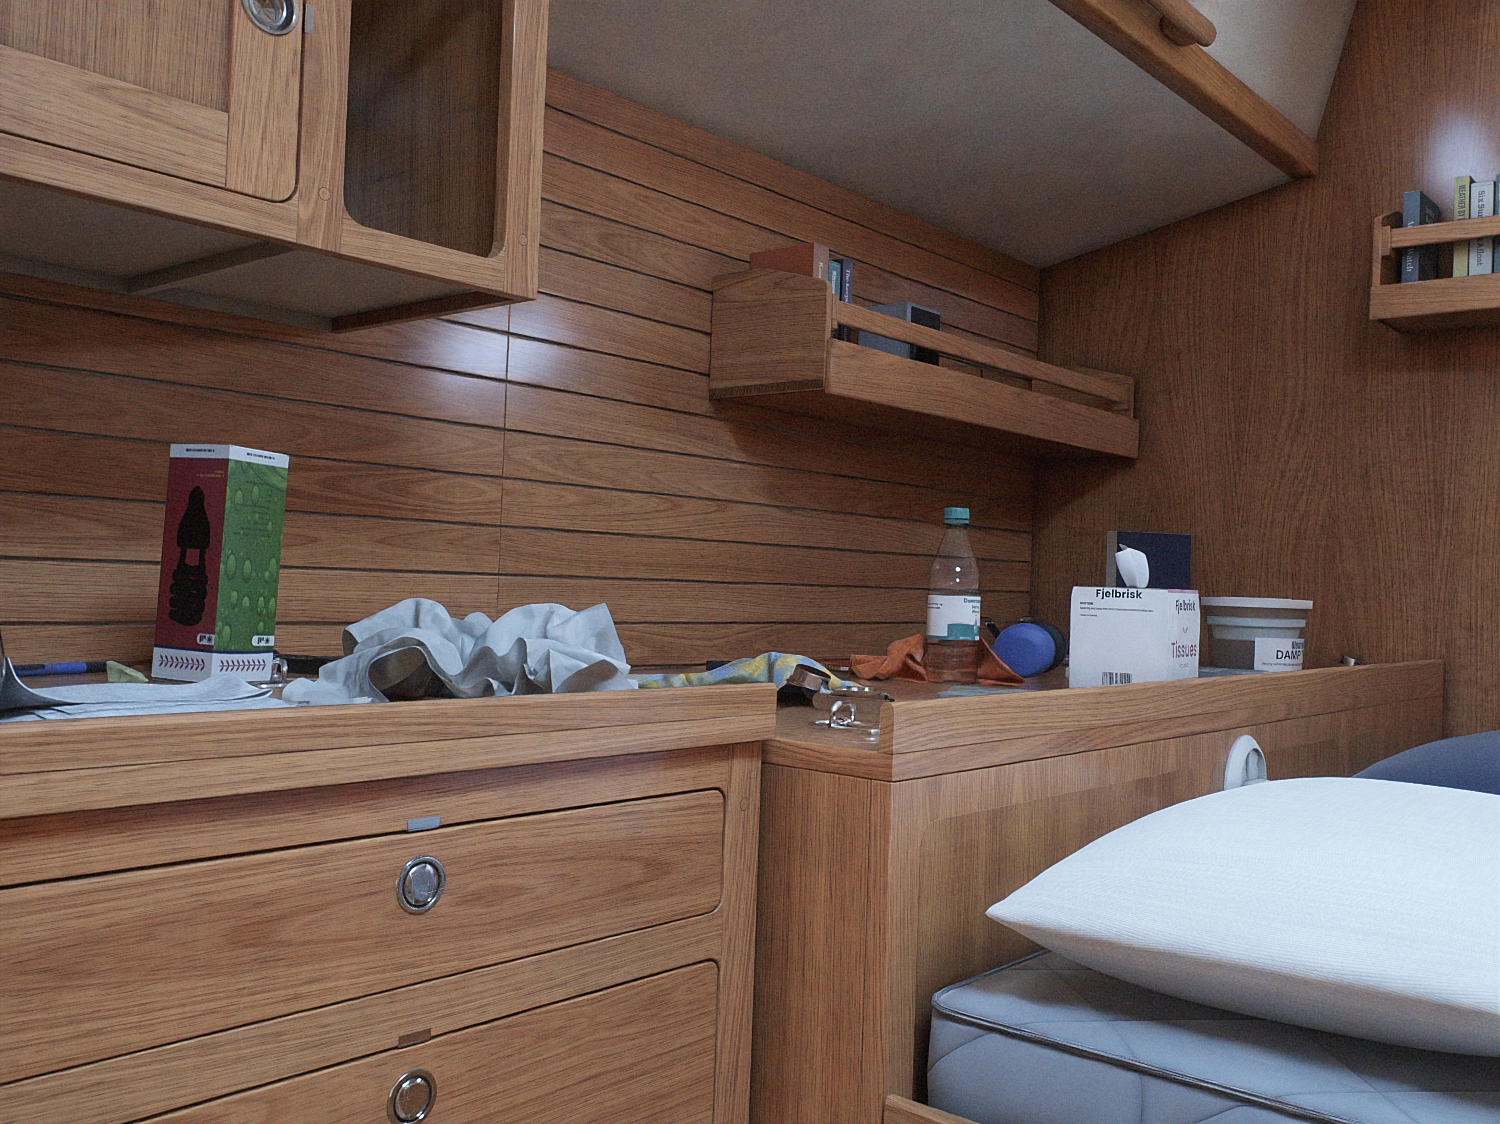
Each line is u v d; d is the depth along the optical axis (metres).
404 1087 0.755
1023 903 0.902
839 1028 0.946
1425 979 0.747
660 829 0.912
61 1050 0.615
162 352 1.257
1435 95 2.088
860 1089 0.932
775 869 0.990
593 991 0.873
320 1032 0.717
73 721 0.609
